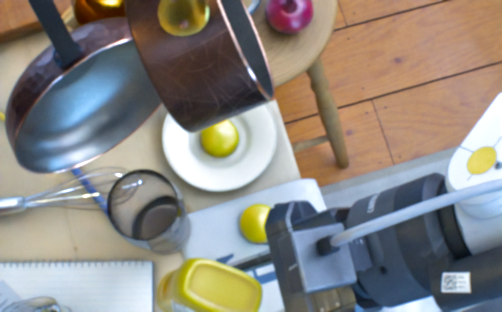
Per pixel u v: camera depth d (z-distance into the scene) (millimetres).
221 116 680
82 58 834
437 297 660
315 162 2165
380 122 2188
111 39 848
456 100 2200
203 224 1212
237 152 1233
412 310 1870
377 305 747
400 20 2255
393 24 2252
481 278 641
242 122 1242
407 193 695
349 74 2220
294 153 2171
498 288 637
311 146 2005
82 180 1222
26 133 951
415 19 2255
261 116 1233
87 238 1212
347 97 2205
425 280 685
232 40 635
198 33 636
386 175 2149
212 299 762
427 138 2177
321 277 644
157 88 649
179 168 1215
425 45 2237
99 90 997
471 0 2267
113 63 980
